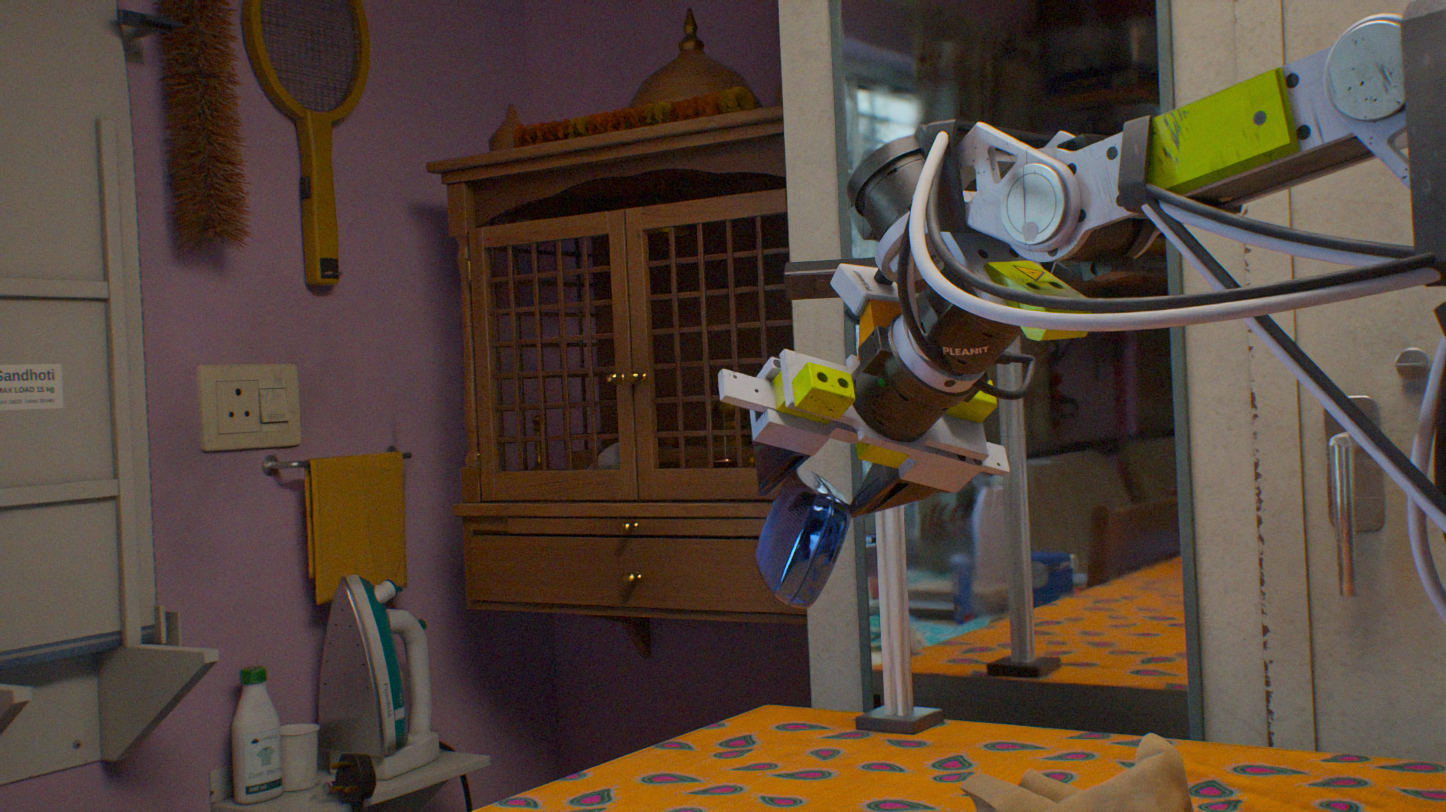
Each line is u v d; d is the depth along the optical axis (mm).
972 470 987
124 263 1902
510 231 2199
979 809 1059
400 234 2354
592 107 2536
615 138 2065
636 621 2461
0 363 1767
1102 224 796
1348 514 1331
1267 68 1400
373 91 2321
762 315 1981
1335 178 1376
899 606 1444
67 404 1833
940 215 862
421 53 2406
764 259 2354
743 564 1994
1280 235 698
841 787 1244
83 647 1842
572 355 2574
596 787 1281
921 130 914
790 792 1236
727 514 1998
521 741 2536
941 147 832
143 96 1995
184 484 2022
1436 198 649
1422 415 681
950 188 852
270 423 2130
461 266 2255
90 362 1859
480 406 2239
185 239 1982
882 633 1452
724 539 2010
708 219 2017
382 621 2148
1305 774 1223
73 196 1850
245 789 2019
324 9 2231
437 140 2427
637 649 2490
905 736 1412
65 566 1823
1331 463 1341
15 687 1622
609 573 2112
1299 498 1396
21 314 1790
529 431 2579
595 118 2124
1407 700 1358
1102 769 1264
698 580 2033
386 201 2333
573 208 2475
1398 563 1358
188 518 2026
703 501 2051
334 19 2233
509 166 2186
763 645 2389
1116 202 789
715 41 2403
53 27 1838
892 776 1271
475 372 2255
